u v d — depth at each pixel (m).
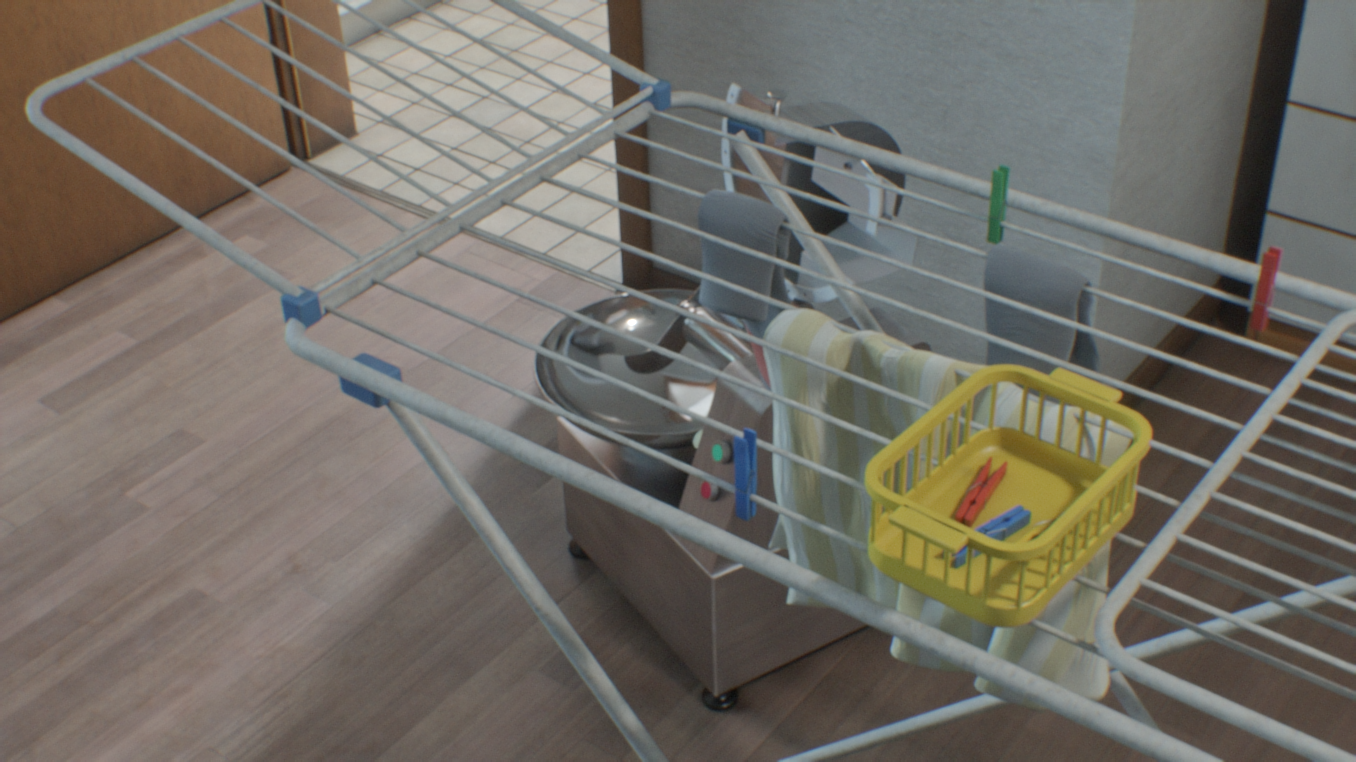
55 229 3.108
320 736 2.261
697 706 2.288
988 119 2.490
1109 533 1.159
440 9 4.165
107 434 2.809
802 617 2.277
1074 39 2.343
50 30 2.963
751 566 1.169
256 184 3.459
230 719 2.290
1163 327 2.827
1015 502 1.202
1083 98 2.379
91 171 3.128
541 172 1.613
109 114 3.118
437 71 3.886
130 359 2.983
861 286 2.794
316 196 3.433
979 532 1.162
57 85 1.577
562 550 2.549
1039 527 1.165
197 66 3.242
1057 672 1.403
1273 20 2.751
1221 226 2.898
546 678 2.337
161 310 3.107
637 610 2.441
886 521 1.171
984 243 2.602
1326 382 2.841
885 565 1.140
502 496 2.655
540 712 2.286
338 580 2.508
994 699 1.825
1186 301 2.881
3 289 3.062
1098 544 1.150
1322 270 2.746
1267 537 1.172
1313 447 2.703
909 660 1.483
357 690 2.327
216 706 2.310
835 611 2.309
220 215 3.381
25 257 3.076
